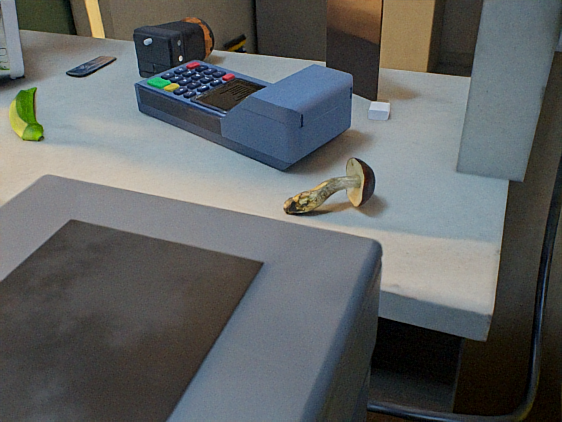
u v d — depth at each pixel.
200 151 0.507
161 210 0.286
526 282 0.511
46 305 0.233
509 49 0.401
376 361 0.414
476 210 0.422
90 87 0.630
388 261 0.379
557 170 0.417
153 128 0.546
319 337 0.215
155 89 0.551
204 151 0.507
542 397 0.577
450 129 0.525
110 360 0.209
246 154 0.494
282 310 0.227
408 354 0.418
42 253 0.260
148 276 0.245
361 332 0.243
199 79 0.566
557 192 0.422
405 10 2.765
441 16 3.042
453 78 0.618
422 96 0.584
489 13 0.393
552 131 0.432
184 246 0.261
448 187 0.448
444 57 3.264
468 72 3.177
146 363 0.207
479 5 3.059
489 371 0.584
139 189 0.460
